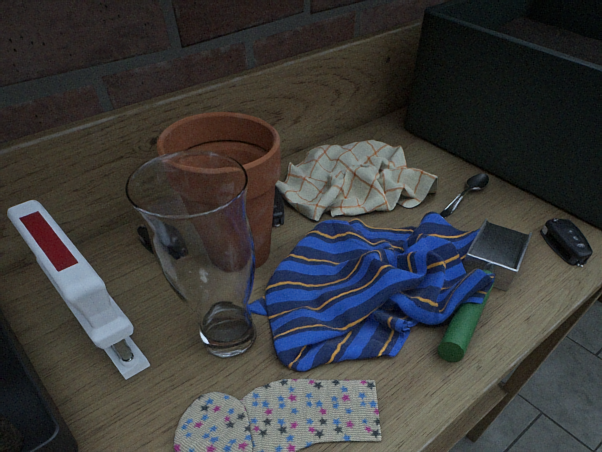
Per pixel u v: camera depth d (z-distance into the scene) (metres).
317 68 0.498
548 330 0.381
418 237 0.396
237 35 0.467
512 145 0.491
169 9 0.408
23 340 0.364
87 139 0.384
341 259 0.427
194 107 0.431
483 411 1.023
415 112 0.567
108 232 0.453
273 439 0.308
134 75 0.423
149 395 0.333
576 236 0.438
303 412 0.322
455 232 0.438
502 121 0.485
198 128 0.365
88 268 0.260
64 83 0.391
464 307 0.354
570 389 1.429
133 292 0.400
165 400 0.331
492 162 0.522
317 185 0.509
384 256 0.392
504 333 0.377
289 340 0.341
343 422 0.318
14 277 0.410
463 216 0.480
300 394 0.332
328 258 0.424
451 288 0.381
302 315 0.363
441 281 0.355
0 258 0.401
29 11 0.344
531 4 0.601
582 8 0.562
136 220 0.466
